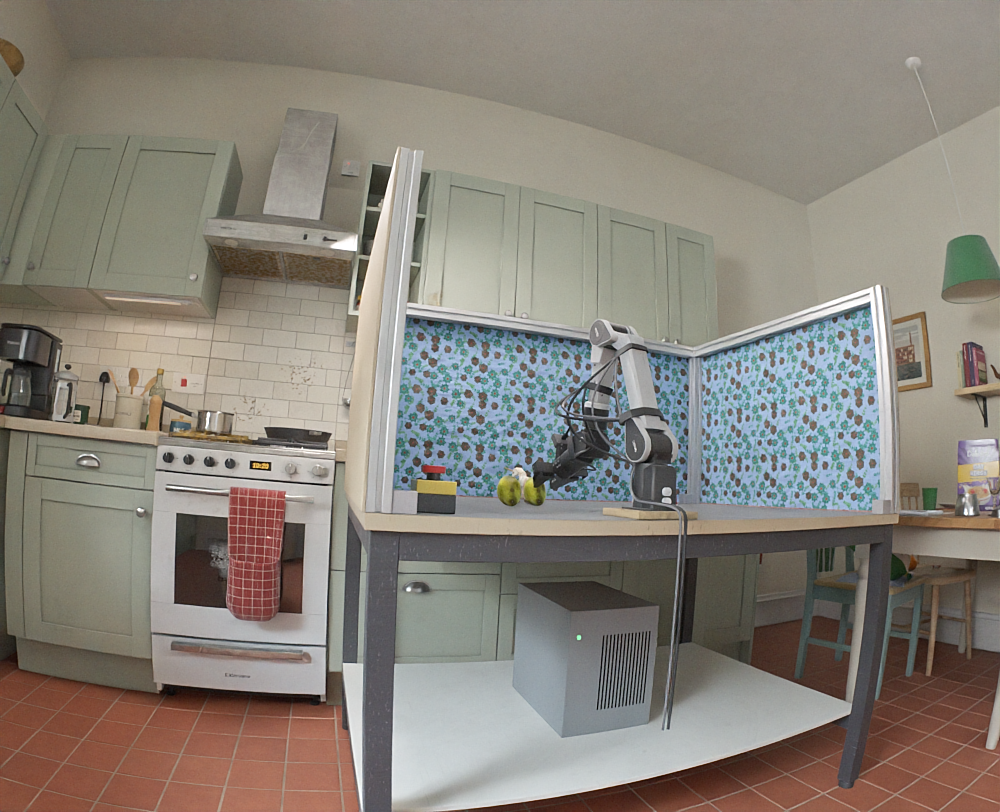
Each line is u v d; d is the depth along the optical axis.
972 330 2.224
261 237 1.873
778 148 2.868
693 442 2.040
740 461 1.822
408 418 1.760
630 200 2.959
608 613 1.201
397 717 1.205
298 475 1.699
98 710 1.290
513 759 1.026
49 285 1.737
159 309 2.087
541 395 1.907
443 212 2.268
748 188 3.286
